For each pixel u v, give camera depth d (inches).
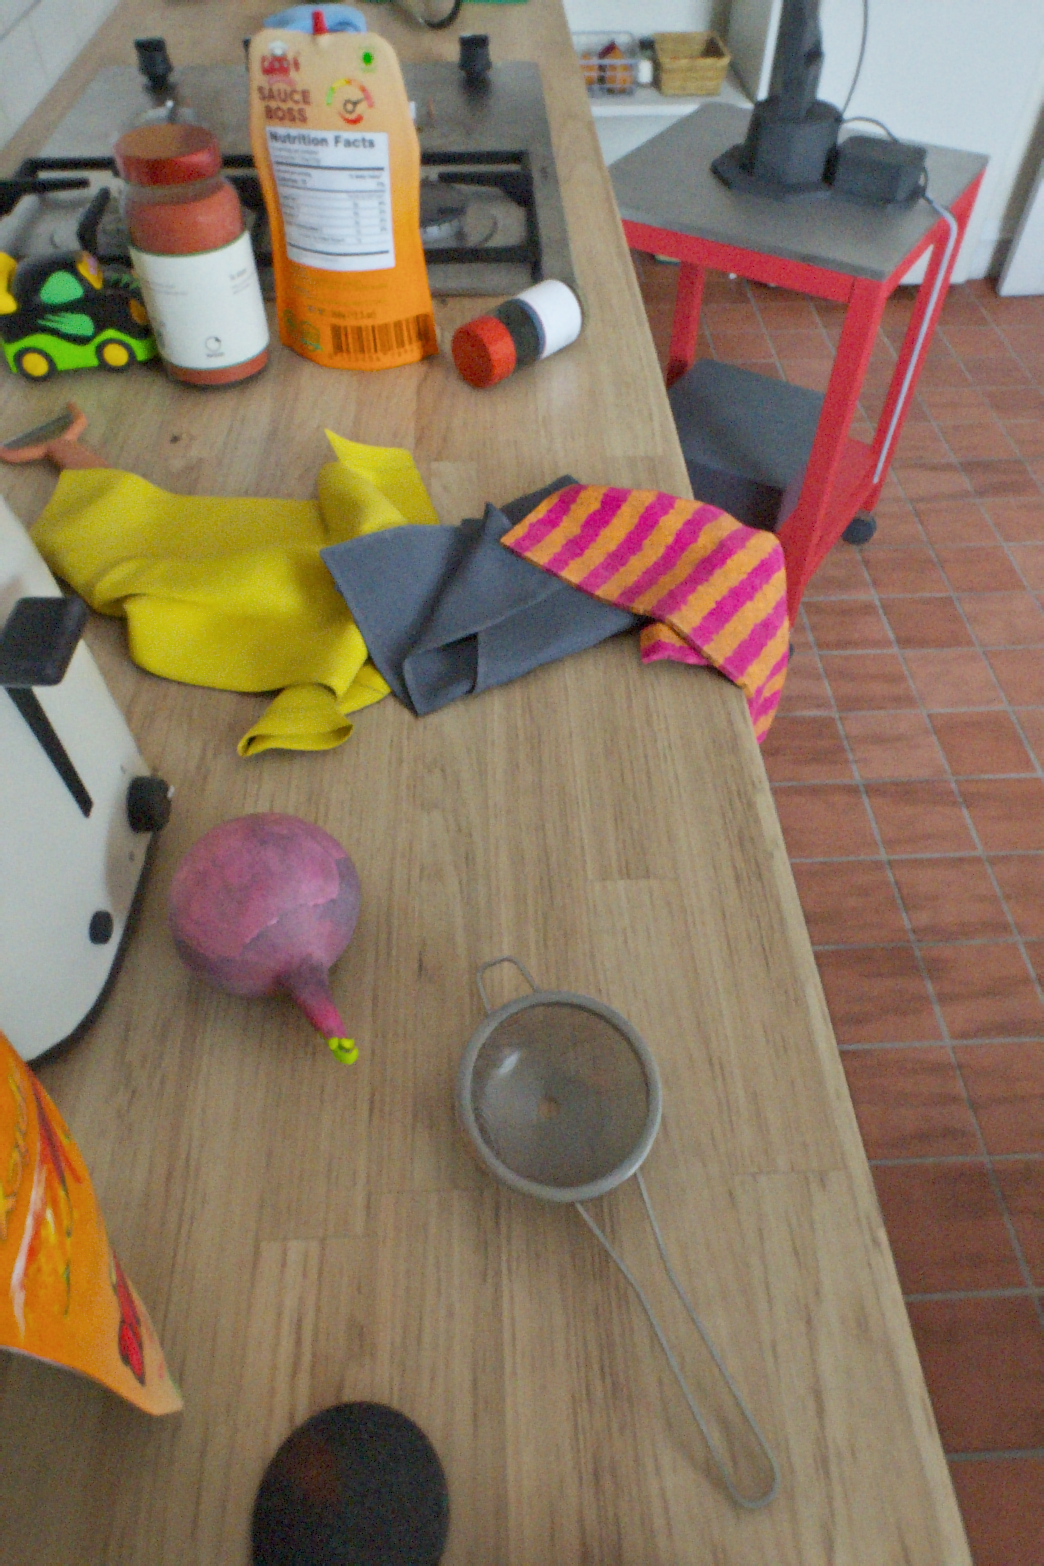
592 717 19.60
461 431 26.19
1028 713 68.98
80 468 24.17
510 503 23.70
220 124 40.01
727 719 19.57
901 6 87.65
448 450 25.62
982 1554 39.56
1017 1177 48.90
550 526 22.14
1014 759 66.29
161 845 17.61
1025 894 59.46
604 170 37.80
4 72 40.11
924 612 75.69
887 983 55.67
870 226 52.99
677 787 18.46
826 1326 12.76
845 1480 11.73
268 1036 15.30
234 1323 12.78
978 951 57.00
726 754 18.98
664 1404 12.21
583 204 35.73
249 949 13.85
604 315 30.33
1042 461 88.79
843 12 87.81
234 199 24.80
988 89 92.87
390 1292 13.01
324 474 23.06
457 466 25.15
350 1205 13.71
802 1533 11.41
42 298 26.39
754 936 16.43
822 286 51.78
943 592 77.22
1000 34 89.57
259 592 20.97
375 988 15.82
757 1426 11.81
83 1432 12.03
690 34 104.87
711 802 18.24
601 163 38.25
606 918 16.65
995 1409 42.69
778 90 100.36
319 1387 12.33
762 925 16.57
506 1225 13.54
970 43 90.00
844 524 70.25
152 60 42.99
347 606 20.74
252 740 18.93
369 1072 14.93
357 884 15.22
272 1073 14.92
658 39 109.71
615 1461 11.84
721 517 22.32
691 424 69.29
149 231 24.19
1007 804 63.84
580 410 26.86
